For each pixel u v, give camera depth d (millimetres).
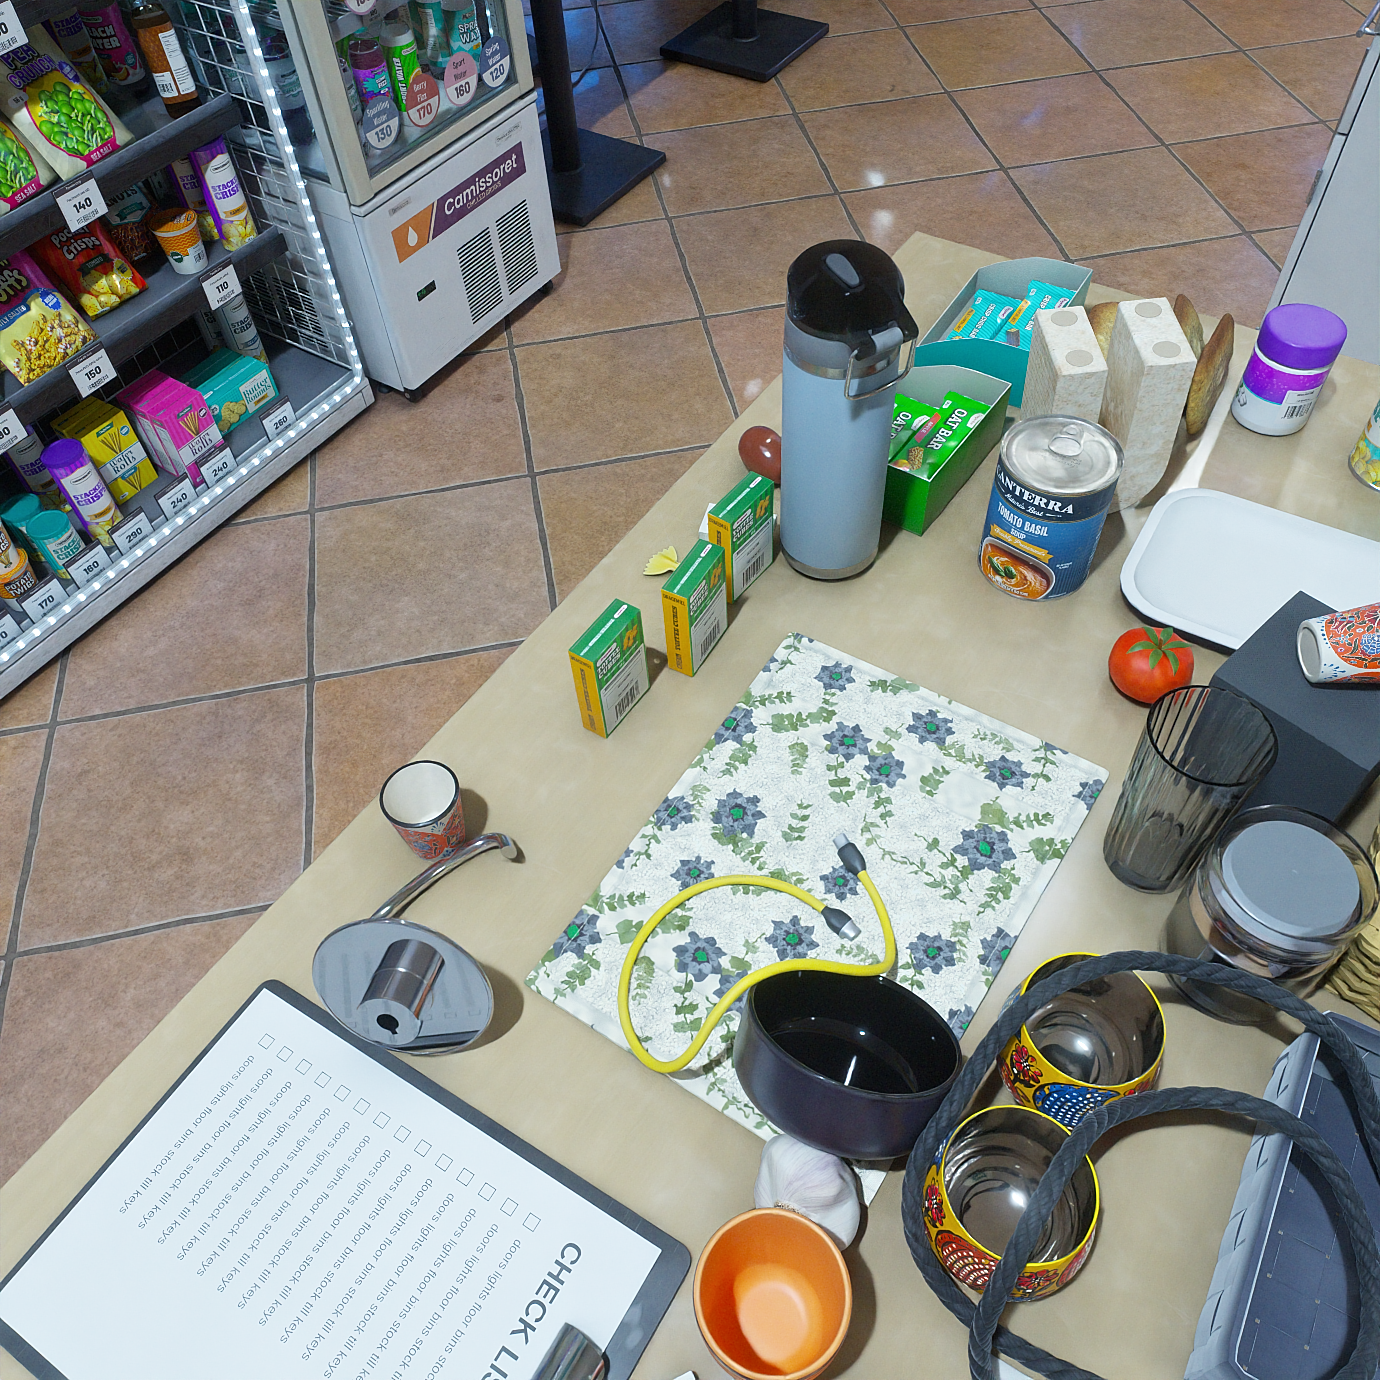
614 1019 703
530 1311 606
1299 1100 591
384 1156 659
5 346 1927
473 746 840
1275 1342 584
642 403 2502
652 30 3649
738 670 872
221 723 2012
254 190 2292
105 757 1978
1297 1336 585
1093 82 3305
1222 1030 686
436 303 2419
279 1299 615
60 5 1721
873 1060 671
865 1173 641
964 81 3344
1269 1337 585
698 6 3744
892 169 3059
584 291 2774
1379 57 1828
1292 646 707
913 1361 588
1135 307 878
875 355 753
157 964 1734
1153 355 843
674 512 982
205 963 1731
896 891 747
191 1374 596
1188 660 811
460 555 2240
